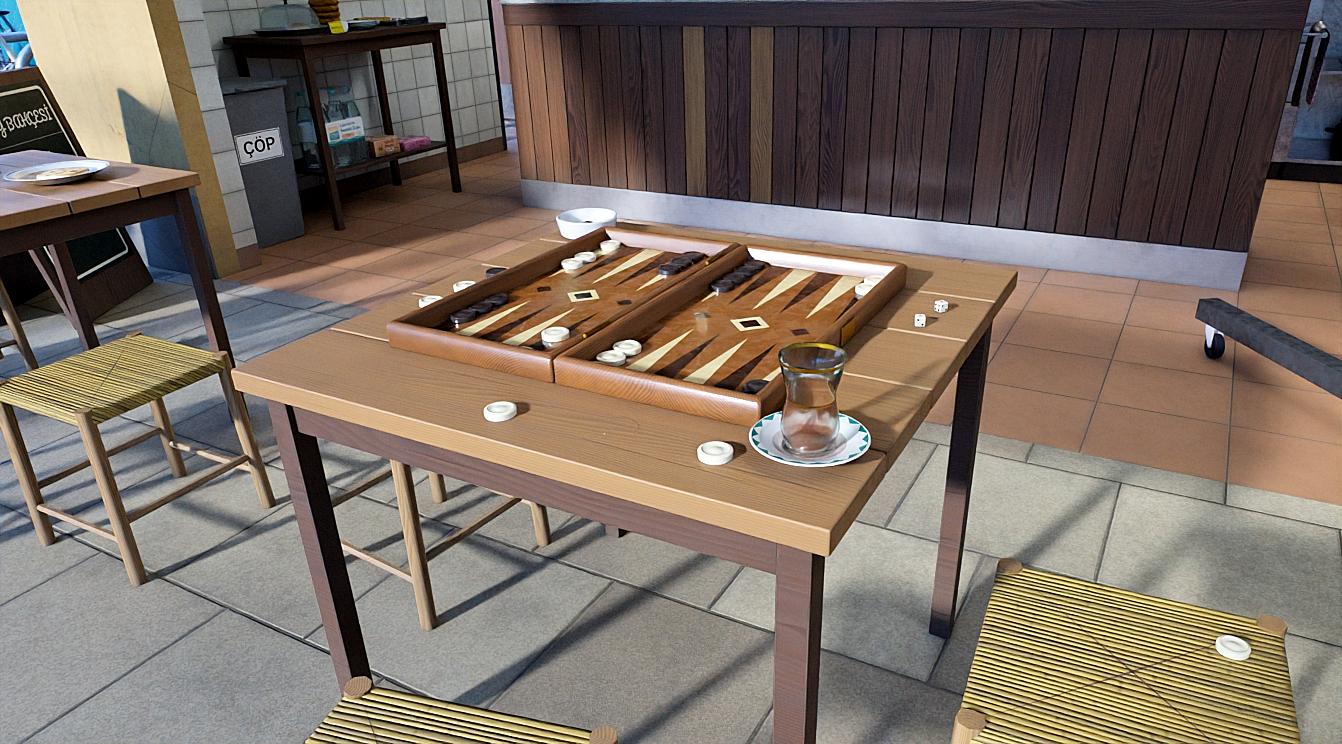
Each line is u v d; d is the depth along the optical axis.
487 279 1.251
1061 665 0.994
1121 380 2.465
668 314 1.177
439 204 4.509
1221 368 2.513
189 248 2.191
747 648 1.569
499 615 1.670
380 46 4.128
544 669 1.540
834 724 1.409
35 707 1.502
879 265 1.263
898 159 3.435
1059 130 3.123
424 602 1.613
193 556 1.872
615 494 0.846
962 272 1.311
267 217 3.887
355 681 1.003
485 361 1.054
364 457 2.222
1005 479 2.032
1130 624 1.049
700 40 3.635
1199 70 2.858
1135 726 0.914
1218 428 2.209
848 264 1.285
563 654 1.571
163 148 3.385
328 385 1.032
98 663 1.592
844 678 1.496
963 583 1.707
